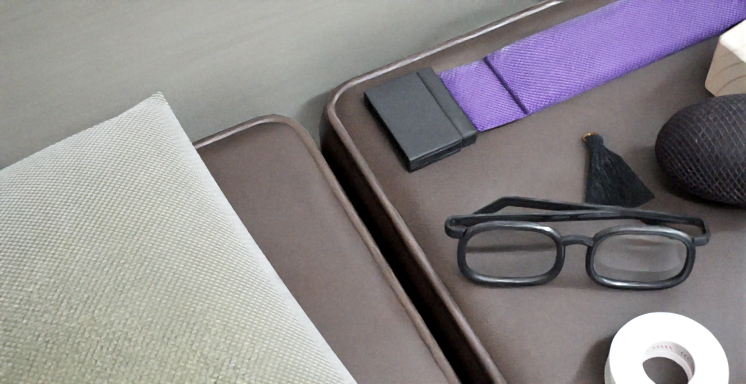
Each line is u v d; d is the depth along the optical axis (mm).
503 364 587
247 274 515
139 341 461
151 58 654
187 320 475
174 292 485
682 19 713
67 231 502
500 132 669
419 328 601
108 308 470
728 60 649
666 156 619
